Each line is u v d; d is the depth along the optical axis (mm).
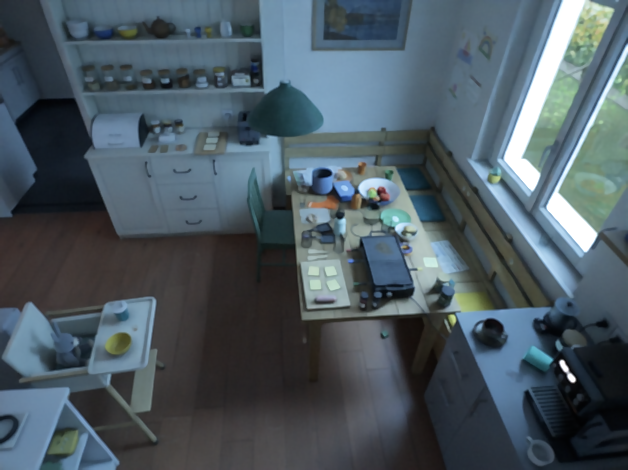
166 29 2797
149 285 3245
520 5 2277
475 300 2529
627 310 1640
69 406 1747
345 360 2745
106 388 2015
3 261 3431
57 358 1992
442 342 2587
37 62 5693
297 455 2272
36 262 3427
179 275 3335
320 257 2443
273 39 3037
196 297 3156
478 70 2783
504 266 2479
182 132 3359
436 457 2271
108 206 3393
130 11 2819
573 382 1355
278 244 2998
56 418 1590
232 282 3283
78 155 4836
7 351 1755
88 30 2784
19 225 3806
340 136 3567
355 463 2243
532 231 2320
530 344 1812
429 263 2420
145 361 1882
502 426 1570
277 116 1895
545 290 2164
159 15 2851
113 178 3226
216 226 3630
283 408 2481
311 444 2319
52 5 2628
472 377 1815
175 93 3231
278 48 3083
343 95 3372
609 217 1836
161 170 3204
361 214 2784
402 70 3270
